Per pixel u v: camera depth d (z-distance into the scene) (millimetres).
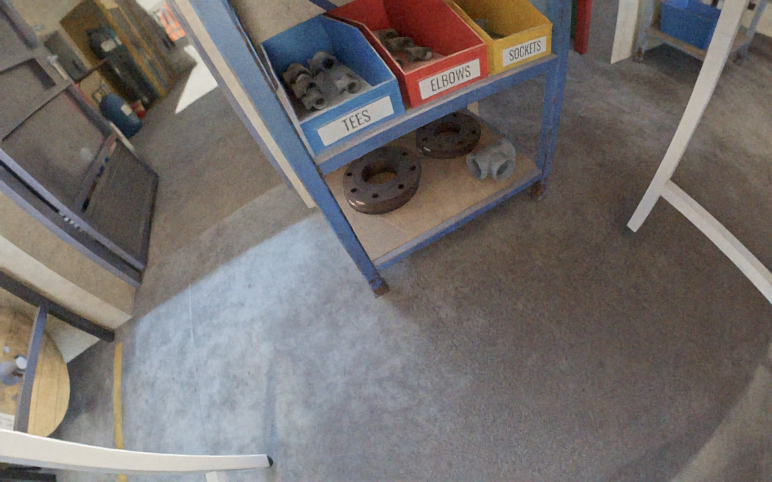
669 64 1027
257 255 1018
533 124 1011
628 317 562
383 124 454
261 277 955
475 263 774
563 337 597
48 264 708
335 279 871
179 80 3749
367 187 774
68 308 846
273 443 636
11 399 485
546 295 666
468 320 694
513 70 458
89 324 901
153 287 1104
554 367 568
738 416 319
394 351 703
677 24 788
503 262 751
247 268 997
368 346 728
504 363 611
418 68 406
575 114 985
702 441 336
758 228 497
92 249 923
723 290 479
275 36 586
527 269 719
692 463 323
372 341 733
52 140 850
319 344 767
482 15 562
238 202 1237
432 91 444
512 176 739
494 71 456
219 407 725
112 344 991
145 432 721
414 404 617
